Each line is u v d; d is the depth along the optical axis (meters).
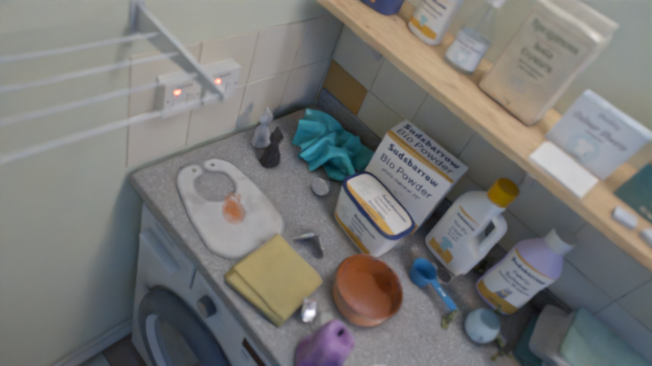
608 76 0.901
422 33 1.002
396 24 1.024
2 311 1.126
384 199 1.095
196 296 1.089
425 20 0.988
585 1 0.885
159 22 0.854
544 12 0.811
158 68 0.926
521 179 1.091
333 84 1.392
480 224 1.046
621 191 0.822
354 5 1.023
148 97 0.962
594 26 0.785
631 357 0.990
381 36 0.966
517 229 1.144
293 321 0.941
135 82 0.910
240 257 0.997
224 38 0.996
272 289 0.950
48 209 0.990
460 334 1.045
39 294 1.178
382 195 1.102
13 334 1.223
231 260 0.990
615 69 0.890
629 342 1.057
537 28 0.827
